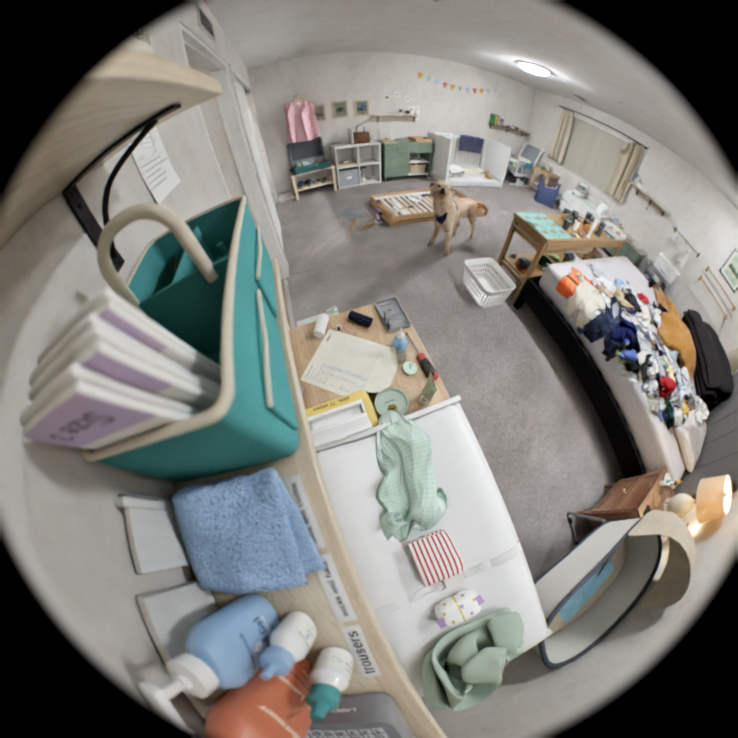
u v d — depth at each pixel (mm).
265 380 164
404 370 764
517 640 238
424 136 3130
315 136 2527
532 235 1566
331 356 811
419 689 232
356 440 624
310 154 2943
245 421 127
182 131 280
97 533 72
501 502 500
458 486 526
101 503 91
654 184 1289
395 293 2130
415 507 477
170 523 146
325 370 787
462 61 1623
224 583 131
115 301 67
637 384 1012
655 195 1386
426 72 1958
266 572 145
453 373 1741
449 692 160
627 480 982
